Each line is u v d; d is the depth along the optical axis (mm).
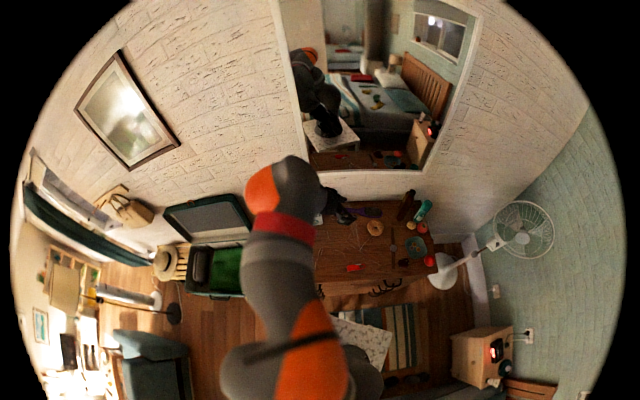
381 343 873
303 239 329
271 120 546
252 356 218
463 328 1409
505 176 700
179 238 1408
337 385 195
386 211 992
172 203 924
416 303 1561
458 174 773
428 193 957
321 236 973
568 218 383
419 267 871
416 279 1049
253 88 419
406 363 1375
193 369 1473
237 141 614
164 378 1049
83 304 1502
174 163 647
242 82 391
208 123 507
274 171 378
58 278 333
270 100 470
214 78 353
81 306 1435
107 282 1945
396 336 1474
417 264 878
